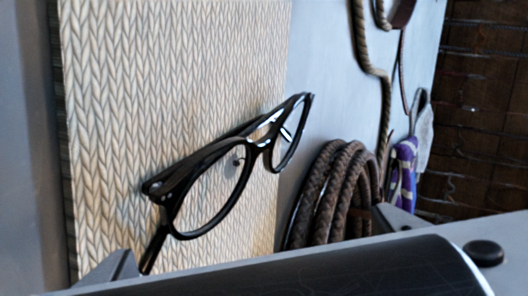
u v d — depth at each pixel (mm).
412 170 806
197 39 194
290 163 332
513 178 2095
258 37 242
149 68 171
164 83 181
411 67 721
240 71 232
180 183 177
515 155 2068
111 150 162
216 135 224
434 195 2265
